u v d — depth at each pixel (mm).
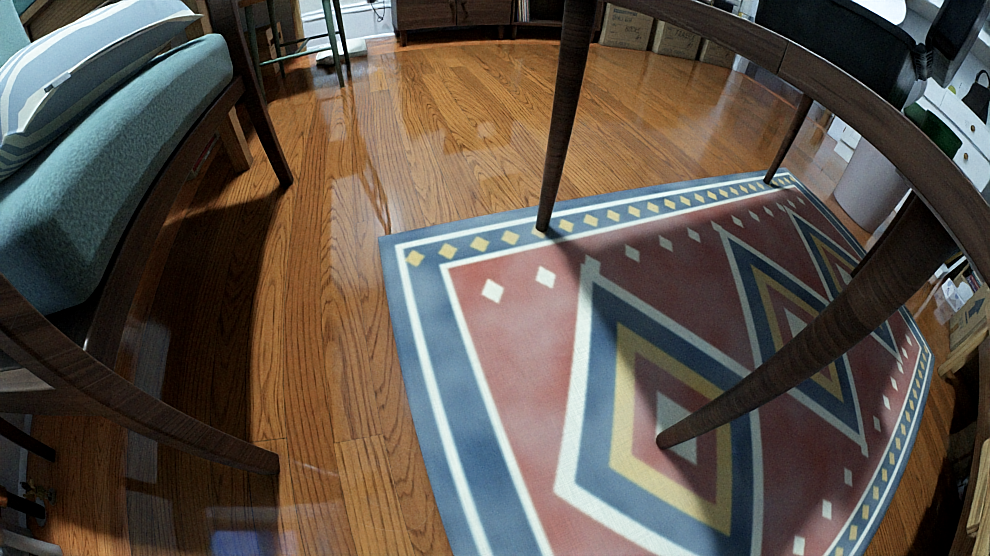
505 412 408
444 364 452
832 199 873
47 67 81
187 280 516
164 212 260
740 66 2168
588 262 589
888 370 382
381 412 402
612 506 320
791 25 182
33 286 89
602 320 508
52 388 86
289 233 615
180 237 595
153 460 281
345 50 1339
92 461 226
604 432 388
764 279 574
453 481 345
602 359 462
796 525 243
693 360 457
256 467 284
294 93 1153
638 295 542
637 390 428
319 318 492
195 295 495
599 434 387
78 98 137
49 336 80
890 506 178
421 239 610
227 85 450
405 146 839
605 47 1846
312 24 1586
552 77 1278
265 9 1398
